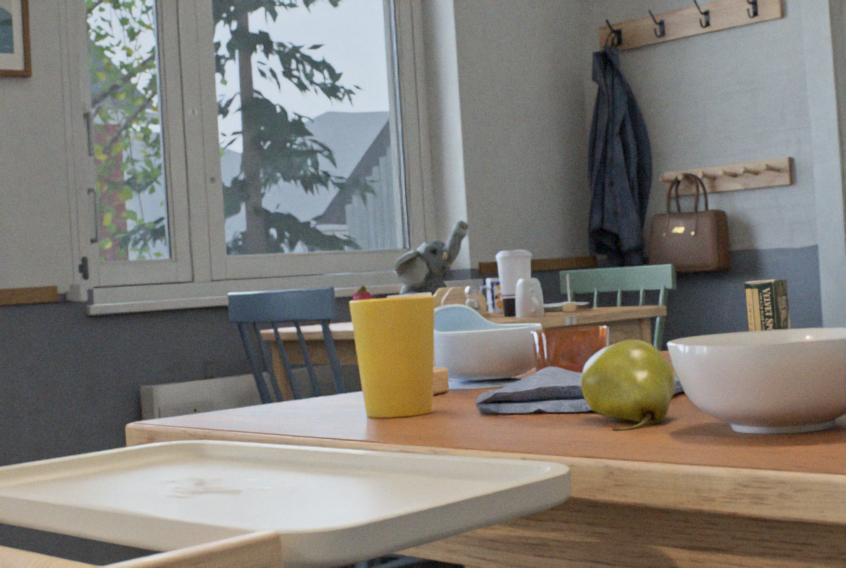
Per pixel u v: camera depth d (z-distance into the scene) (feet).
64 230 11.232
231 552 1.936
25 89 11.027
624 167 15.074
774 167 13.898
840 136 13.466
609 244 15.306
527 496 2.372
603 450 2.758
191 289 12.667
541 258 15.311
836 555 2.401
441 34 14.659
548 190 15.439
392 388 3.672
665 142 15.107
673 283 12.998
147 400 11.470
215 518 2.418
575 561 2.874
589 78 15.881
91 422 11.335
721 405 2.804
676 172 14.945
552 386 3.554
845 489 2.237
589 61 15.867
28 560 2.381
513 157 15.057
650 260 14.868
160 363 11.828
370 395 3.708
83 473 3.138
